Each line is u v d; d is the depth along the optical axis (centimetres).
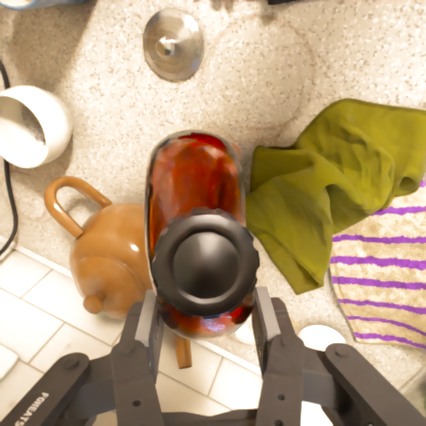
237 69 40.0
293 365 13.3
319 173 37.7
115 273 41.7
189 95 42.9
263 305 16.8
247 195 45.1
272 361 13.5
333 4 34.9
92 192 48.4
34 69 47.4
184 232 11.2
